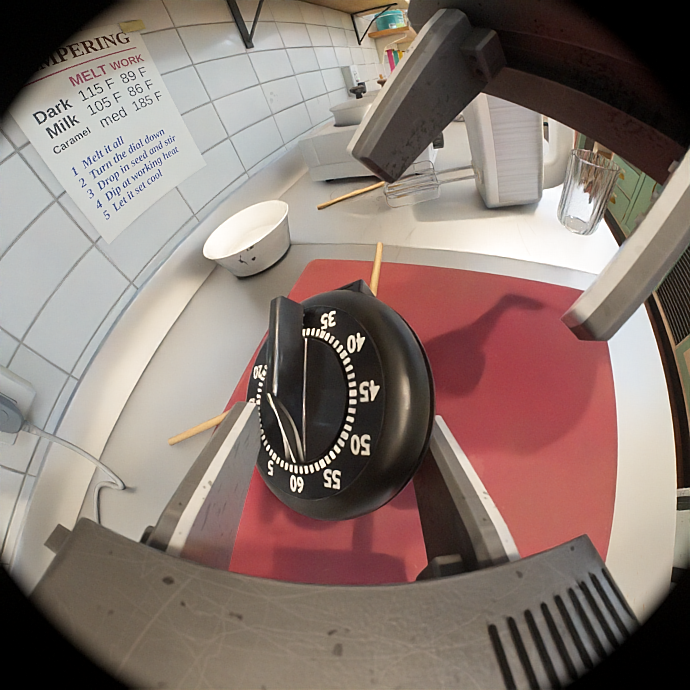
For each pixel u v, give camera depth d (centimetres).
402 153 6.8
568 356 16.9
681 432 54.5
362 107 33.8
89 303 23.2
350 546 14.1
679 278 63.4
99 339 25.2
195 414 23.6
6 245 11.9
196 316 32.9
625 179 97.8
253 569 14.1
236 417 7.6
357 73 62.2
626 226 107.4
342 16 48.5
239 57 29.5
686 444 49.6
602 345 16.2
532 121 18.2
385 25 61.2
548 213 27.4
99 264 23.5
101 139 17.7
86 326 23.2
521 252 24.7
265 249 30.6
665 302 75.2
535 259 23.7
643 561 6.7
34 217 14.0
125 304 28.2
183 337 31.2
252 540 15.4
